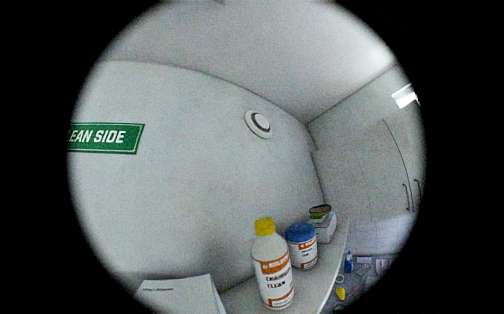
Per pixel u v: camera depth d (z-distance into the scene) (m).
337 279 0.276
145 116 0.178
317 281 0.094
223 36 0.237
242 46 0.296
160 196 0.153
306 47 0.286
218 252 0.166
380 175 0.289
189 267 0.118
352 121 0.602
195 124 0.263
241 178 0.283
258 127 0.427
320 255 0.171
